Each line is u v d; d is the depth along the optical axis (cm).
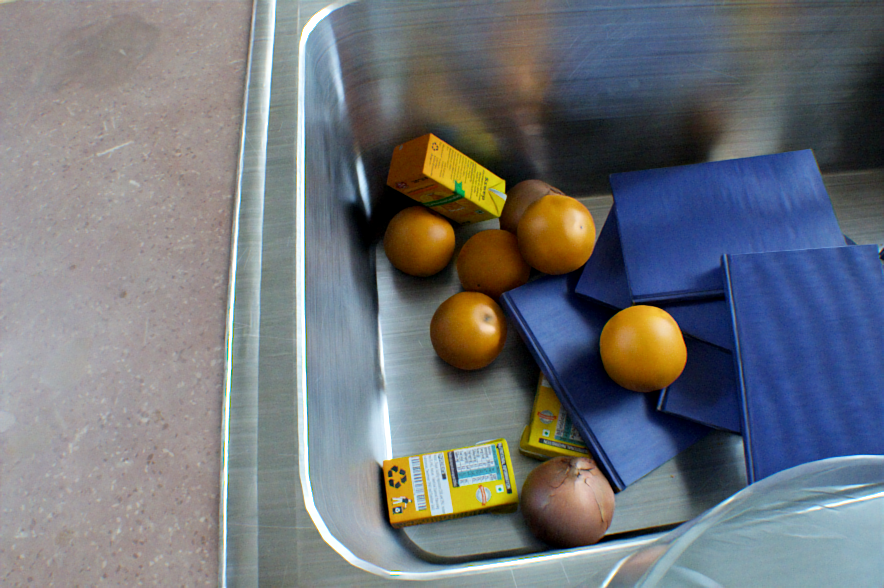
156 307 29.4
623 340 43.8
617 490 44.2
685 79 50.9
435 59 46.6
